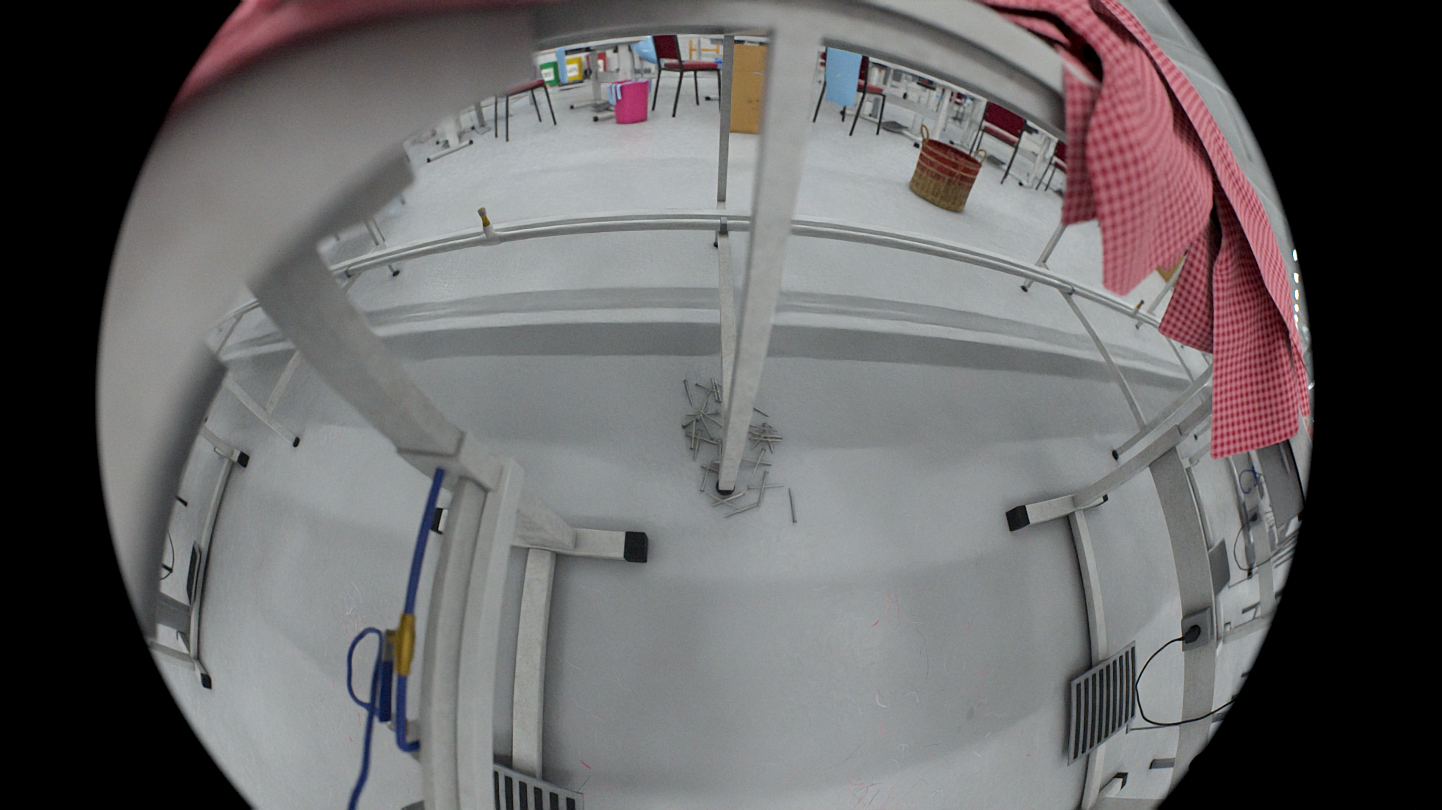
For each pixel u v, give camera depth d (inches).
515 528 20.70
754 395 17.91
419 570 10.36
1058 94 4.66
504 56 3.43
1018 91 5.18
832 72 84.48
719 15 5.28
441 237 38.60
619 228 37.94
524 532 21.44
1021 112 25.52
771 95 7.02
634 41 81.13
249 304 37.90
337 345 6.58
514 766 14.72
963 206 65.77
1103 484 21.71
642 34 25.44
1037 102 5.18
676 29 25.14
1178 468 13.07
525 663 19.72
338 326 6.19
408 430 10.43
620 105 89.18
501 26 3.01
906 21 4.68
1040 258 44.48
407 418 9.71
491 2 2.37
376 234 41.85
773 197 9.55
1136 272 6.26
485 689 10.24
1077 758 9.43
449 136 93.18
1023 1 3.10
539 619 21.76
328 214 3.48
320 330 6.04
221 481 21.84
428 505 11.73
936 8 3.87
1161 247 5.29
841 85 85.34
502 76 3.60
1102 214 5.52
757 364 15.95
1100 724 10.35
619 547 25.17
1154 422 23.03
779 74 6.52
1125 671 12.26
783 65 6.30
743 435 21.29
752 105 79.94
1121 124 3.30
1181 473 12.61
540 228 37.67
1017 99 5.40
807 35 5.55
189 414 2.63
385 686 7.29
